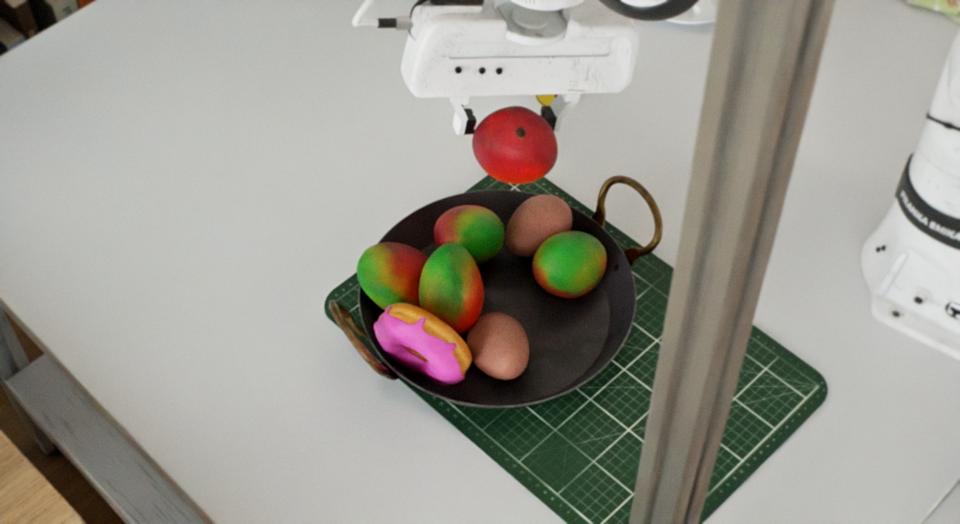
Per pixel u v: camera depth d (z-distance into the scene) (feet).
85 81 5.068
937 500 3.787
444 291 3.950
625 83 3.573
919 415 3.968
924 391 4.020
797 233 4.432
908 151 4.643
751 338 4.164
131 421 4.092
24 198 4.701
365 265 4.103
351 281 4.382
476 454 3.962
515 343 3.973
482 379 4.109
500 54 3.408
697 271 1.174
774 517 3.782
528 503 3.851
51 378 6.096
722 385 1.326
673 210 4.520
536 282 4.334
